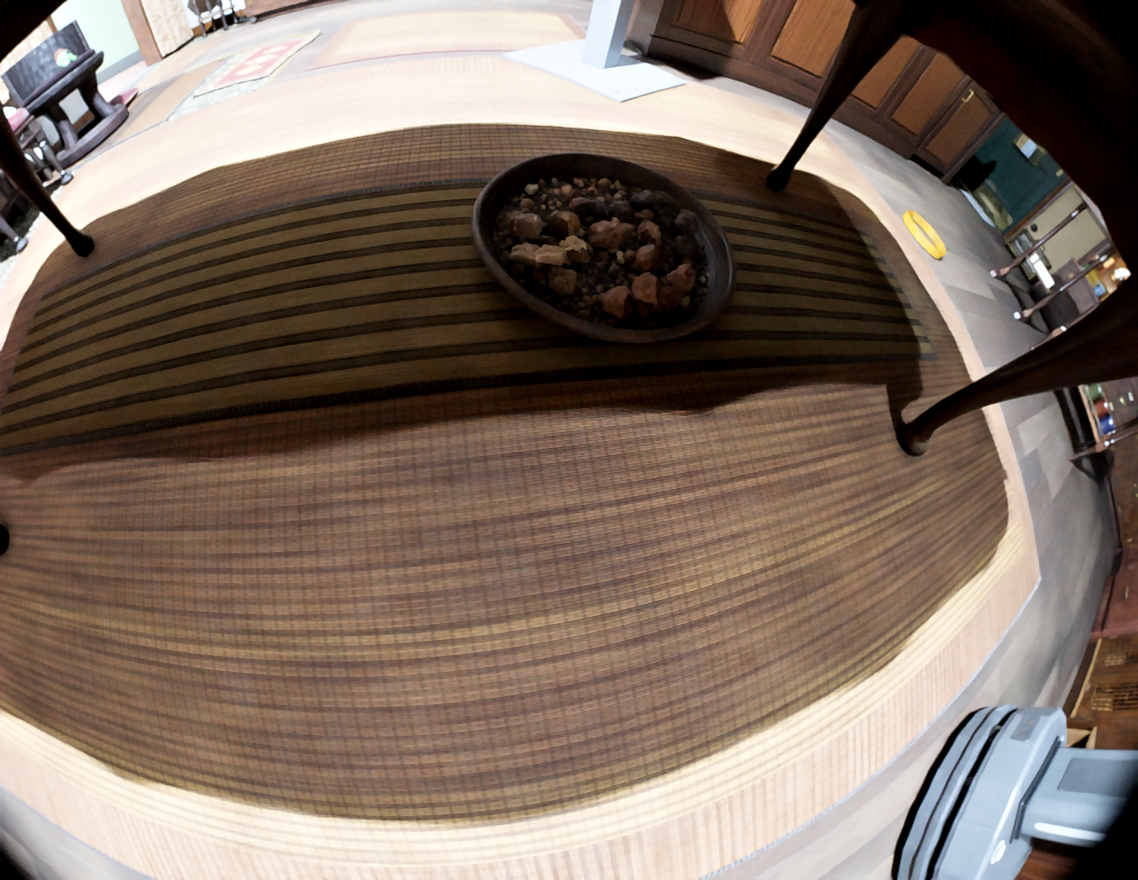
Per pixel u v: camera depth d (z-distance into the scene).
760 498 0.542
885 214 1.049
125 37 0.961
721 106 1.101
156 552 0.381
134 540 0.377
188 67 1.029
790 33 1.037
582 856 0.319
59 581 0.306
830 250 0.825
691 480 0.537
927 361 0.755
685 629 0.459
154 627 0.341
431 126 0.786
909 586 0.517
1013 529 0.616
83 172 0.666
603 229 0.605
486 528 0.478
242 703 0.337
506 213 0.627
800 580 0.501
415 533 0.463
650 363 0.594
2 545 0.260
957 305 0.949
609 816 0.349
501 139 0.787
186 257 0.562
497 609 0.443
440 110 0.823
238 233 0.596
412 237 0.629
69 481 0.371
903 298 0.831
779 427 0.593
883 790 0.360
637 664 0.436
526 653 0.427
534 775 0.366
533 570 0.467
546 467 0.517
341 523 0.452
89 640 0.293
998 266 1.404
